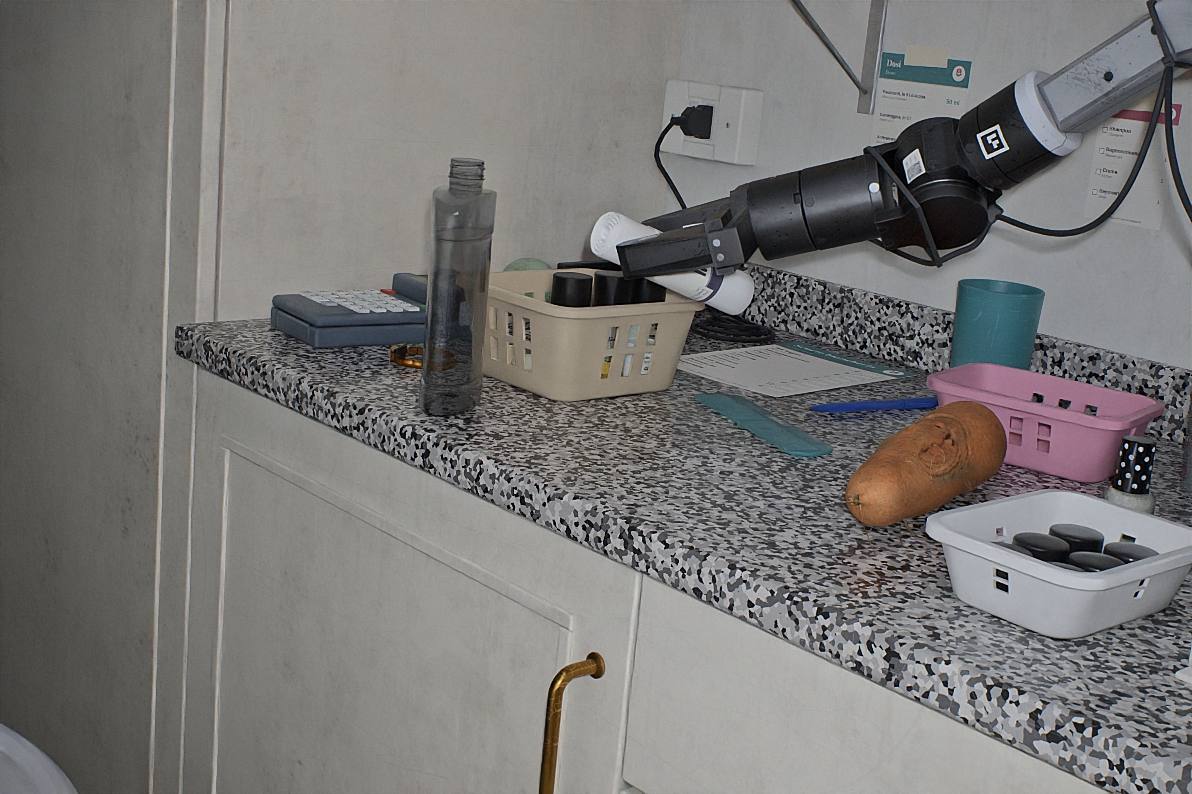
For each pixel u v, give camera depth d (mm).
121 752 1651
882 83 1560
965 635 862
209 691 1492
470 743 1186
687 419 1265
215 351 1377
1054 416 1173
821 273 1640
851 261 1610
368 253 1553
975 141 1039
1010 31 1450
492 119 1613
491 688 1160
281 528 1367
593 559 1063
